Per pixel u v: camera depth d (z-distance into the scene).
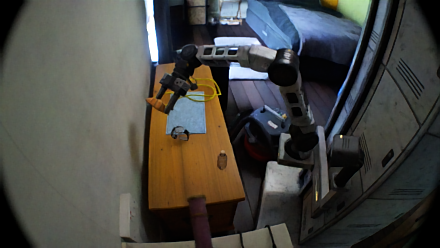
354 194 0.553
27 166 0.183
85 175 0.368
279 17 2.283
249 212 1.257
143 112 1.086
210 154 0.904
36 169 0.204
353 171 0.500
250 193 1.359
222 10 3.890
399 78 0.397
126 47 0.793
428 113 0.266
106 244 0.370
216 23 3.727
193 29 3.468
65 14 0.288
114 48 0.635
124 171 0.645
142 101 1.084
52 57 0.265
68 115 0.329
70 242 0.235
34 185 0.190
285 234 0.482
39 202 0.190
